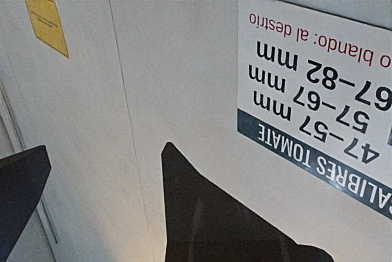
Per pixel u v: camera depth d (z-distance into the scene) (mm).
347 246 782
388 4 535
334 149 703
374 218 703
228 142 938
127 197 1622
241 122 867
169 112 1088
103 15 1144
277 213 908
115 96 1309
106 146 1564
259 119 819
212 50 846
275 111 775
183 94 999
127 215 1715
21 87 2176
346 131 668
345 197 733
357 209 724
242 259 66
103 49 1234
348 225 757
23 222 131
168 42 956
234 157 945
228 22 775
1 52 2184
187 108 1012
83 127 1677
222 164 996
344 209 747
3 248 122
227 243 69
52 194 2731
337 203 755
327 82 656
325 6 606
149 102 1151
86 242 2543
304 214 839
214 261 66
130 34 1074
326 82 658
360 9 567
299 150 769
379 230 705
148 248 1684
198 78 924
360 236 745
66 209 2591
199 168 1090
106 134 1511
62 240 3172
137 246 1786
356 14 574
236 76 822
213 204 86
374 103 608
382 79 582
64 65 1545
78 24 1296
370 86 601
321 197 780
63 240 3138
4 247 122
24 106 2302
